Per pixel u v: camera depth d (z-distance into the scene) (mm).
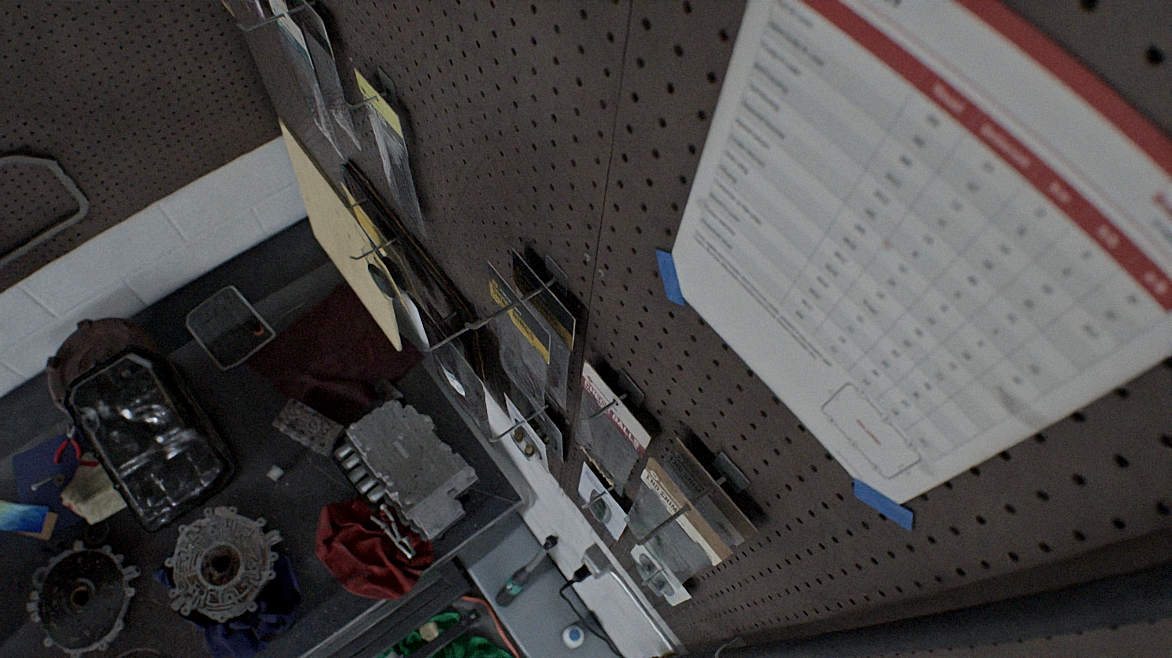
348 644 2127
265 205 1866
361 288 1788
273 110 1618
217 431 1714
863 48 243
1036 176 213
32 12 1086
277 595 1544
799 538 531
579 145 473
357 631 2142
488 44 499
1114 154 185
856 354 349
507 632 2338
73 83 1244
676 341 519
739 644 819
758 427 486
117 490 1576
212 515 1584
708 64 320
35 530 1584
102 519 1601
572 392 837
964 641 337
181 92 1421
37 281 1555
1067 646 324
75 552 1538
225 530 1576
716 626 891
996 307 257
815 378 392
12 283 1491
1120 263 203
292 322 1852
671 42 333
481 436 1961
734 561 689
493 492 1661
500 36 476
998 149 220
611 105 411
